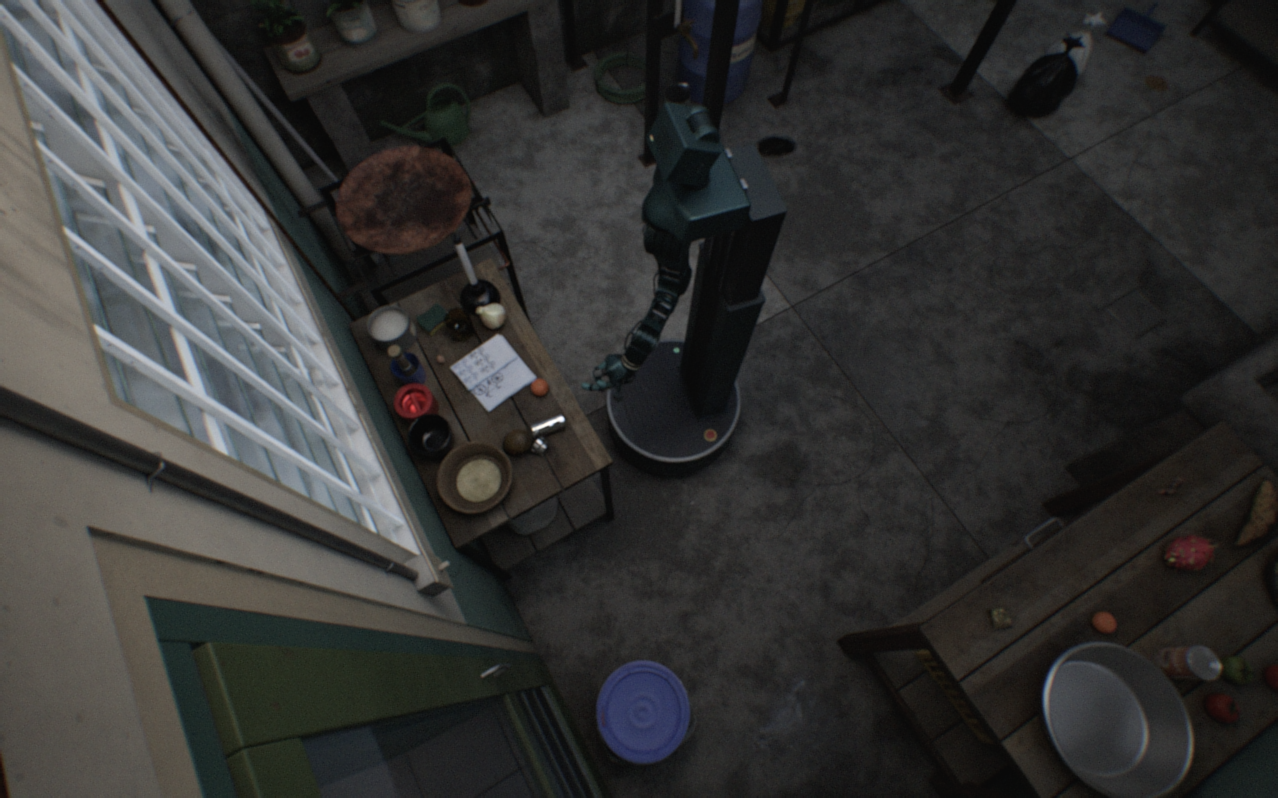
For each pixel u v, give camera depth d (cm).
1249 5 351.5
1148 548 173.2
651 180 322.0
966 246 308.0
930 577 250.1
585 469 184.8
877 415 275.4
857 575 250.2
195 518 57.1
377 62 264.7
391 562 104.3
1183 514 176.7
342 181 233.4
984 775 207.5
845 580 249.5
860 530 256.8
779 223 144.5
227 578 58.0
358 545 92.2
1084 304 296.3
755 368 283.3
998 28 308.1
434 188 227.1
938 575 250.4
